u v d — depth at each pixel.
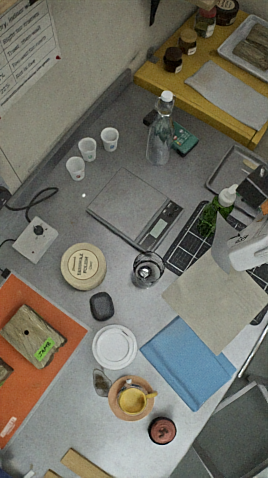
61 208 0.912
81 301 0.846
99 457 0.744
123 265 0.871
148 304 0.844
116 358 0.684
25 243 0.844
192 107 1.012
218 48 1.048
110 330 0.696
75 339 0.813
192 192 0.926
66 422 0.766
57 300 0.846
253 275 0.862
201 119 1.035
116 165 0.948
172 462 0.740
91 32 0.718
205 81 1.032
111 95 0.973
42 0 0.531
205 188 0.930
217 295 0.845
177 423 0.766
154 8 0.869
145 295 0.851
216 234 0.679
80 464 0.726
